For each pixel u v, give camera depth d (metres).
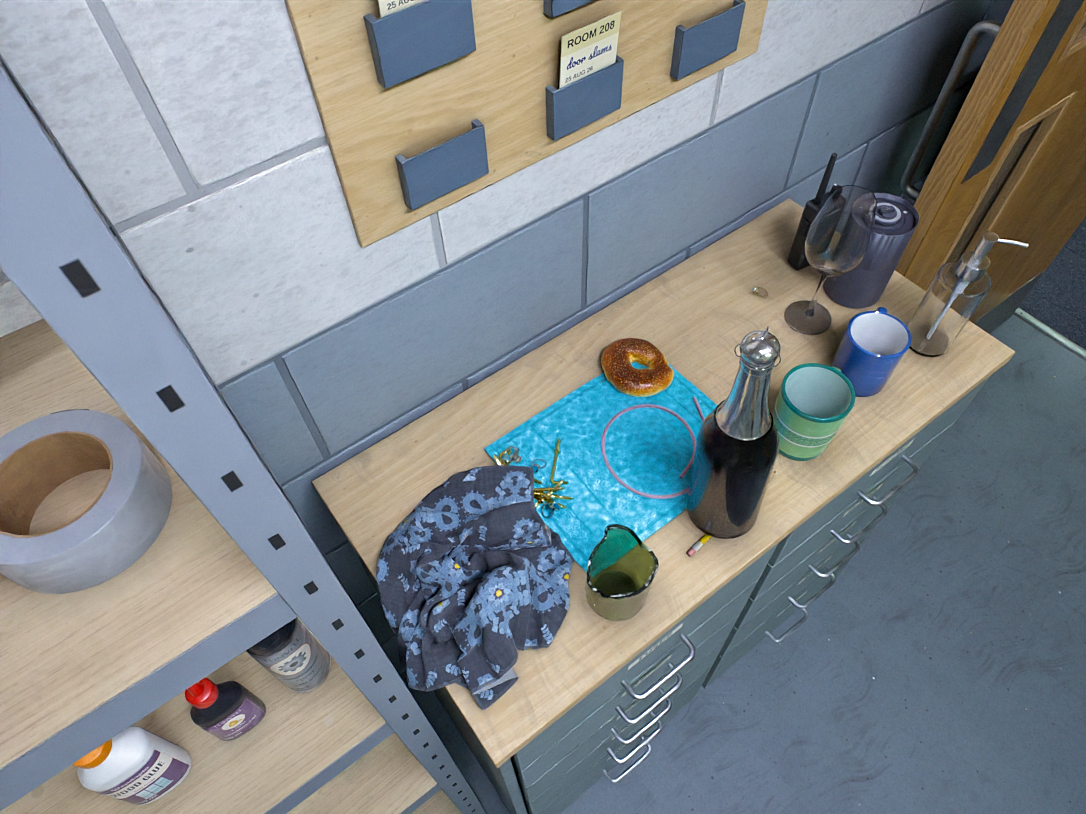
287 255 0.773
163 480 0.548
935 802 1.586
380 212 0.799
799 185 1.352
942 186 1.252
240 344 0.812
